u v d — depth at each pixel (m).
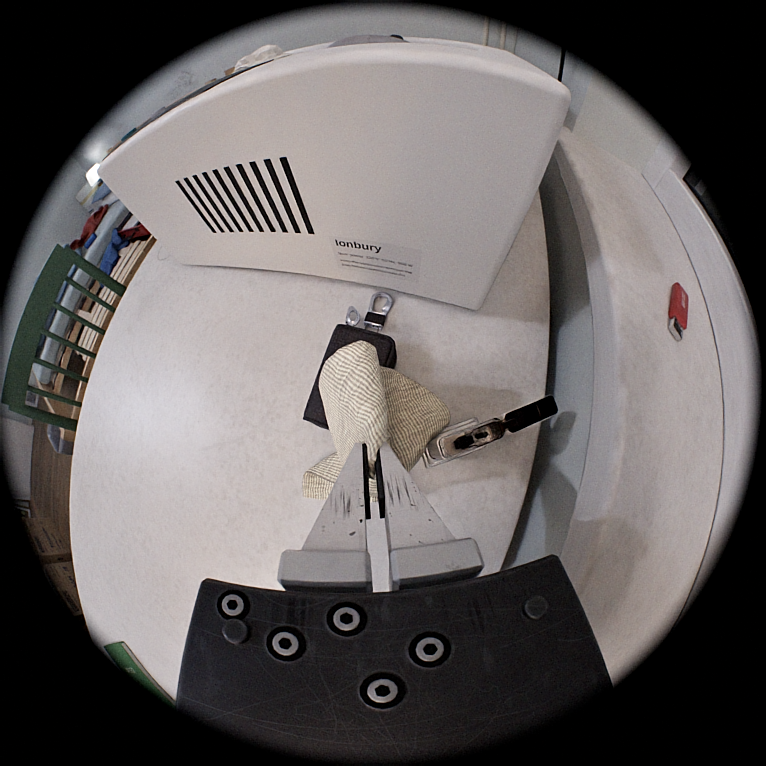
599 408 0.109
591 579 0.072
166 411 0.226
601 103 0.100
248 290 0.253
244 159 0.112
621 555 0.072
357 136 0.093
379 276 0.212
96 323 0.886
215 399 0.224
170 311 0.260
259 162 0.115
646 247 0.115
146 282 0.284
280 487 0.200
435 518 0.078
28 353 0.205
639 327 0.100
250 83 0.059
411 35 0.405
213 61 0.448
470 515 0.184
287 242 0.194
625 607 0.061
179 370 0.236
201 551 0.186
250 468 0.206
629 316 0.102
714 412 0.079
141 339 0.255
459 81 0.053
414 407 0.188
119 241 0.997
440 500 0.189
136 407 0.231
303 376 0.223
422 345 0.222
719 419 0.077
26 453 0.975
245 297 0.251
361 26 0.372
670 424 0.084
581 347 0.181
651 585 0.061
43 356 0.753
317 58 0.050
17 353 0.170
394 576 0.059
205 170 0.119
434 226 0.142
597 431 0.106
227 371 0.231
